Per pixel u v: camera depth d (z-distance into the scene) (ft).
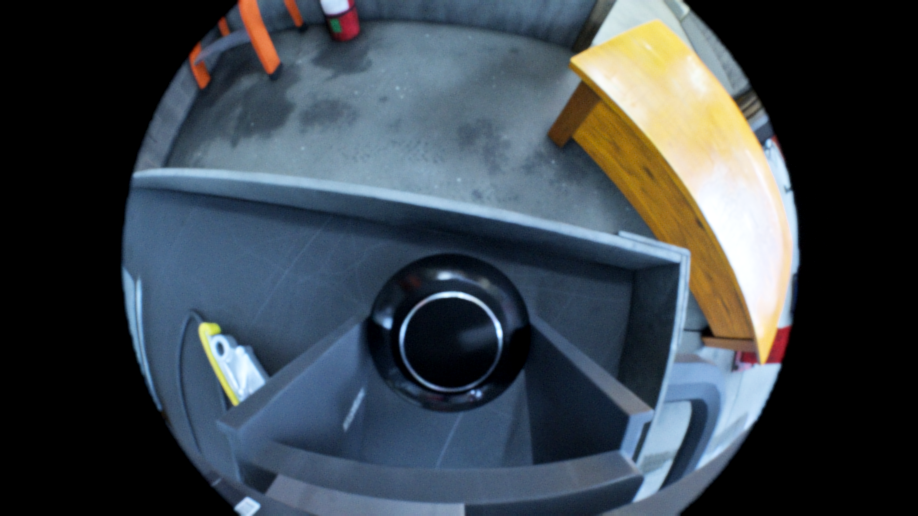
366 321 0.314
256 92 3.394
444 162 3.383
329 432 0.187
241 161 3.259
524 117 3.515
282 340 0.363
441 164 3.378
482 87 3.539
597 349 0.385
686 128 2.147
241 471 0.323
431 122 3.437
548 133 3.445
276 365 0.358
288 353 0.361
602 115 2.542
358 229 0.387
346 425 0.223
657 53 2.272
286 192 0.318
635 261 0.350
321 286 0.375
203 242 0.370
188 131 3.268
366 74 3.488
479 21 3.566
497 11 3.298
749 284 2.011
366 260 0.383
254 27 2.345
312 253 0.379
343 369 0.233
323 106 3.402
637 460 0.270
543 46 3.706
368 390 0.363
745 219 2.093
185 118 3.294
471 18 3.524
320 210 0.389
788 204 3.983
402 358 0.283
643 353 0.341
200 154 3.236
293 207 0.392
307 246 0.380
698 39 3.710
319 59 3.498
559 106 3.571
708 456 3.074
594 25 3.030
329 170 3.303
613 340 0.387
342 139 3.357
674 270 0.312
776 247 2.119
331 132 3.362
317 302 0.372
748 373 3.302
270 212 0.382
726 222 2.061
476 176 3.382
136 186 0.364
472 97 3.511
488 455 0.360
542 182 3.419
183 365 0.340
